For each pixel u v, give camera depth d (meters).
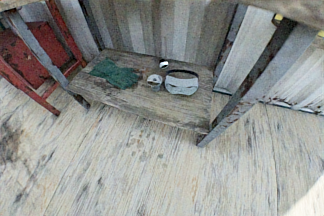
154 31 0.665
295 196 0.399
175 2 0.495
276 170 0.509
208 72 0.651
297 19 0.091
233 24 0.437
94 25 0.636
